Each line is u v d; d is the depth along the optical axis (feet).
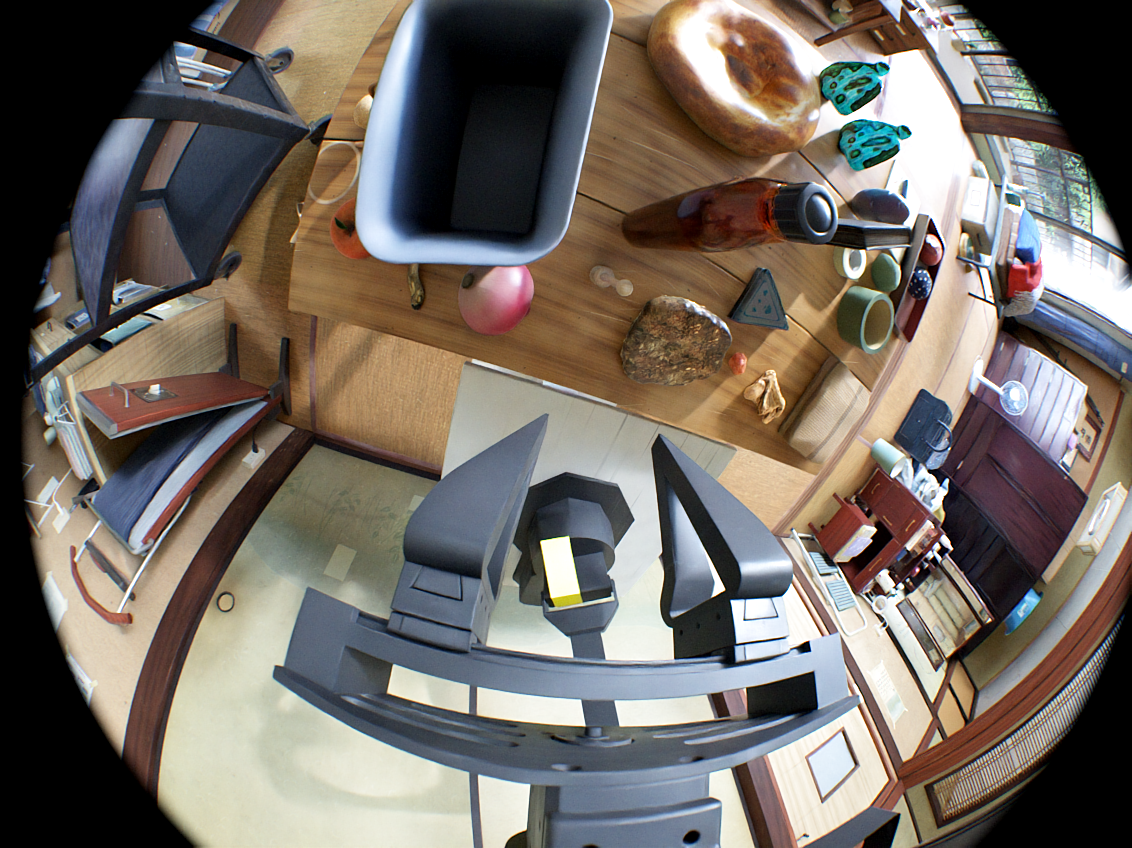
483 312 0.798
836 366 1.208
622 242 0.938
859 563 6.173
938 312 3.695
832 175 0.799
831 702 0.168
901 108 1.530
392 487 3.516
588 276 0.988
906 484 5.758
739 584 0.227
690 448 1.536
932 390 4.836
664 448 0.418
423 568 0.207
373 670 0.189
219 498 1.907
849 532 5.172
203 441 1.683
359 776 0.983
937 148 1.754
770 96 0.573
